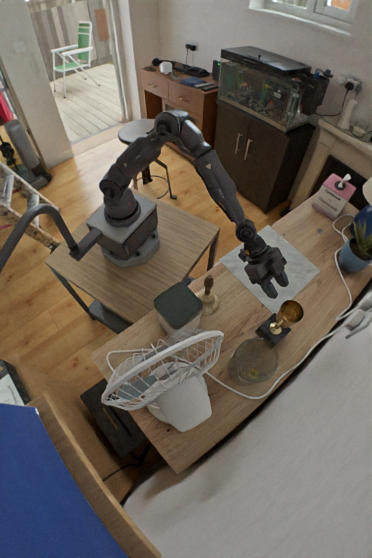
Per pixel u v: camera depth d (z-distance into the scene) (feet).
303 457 0.808
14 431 0.728
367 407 0.746
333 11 3.292
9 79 5.117
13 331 5.044
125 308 2.954
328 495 0.505
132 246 2.981
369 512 0.349
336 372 1.370
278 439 1.181
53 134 7.079
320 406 1.130
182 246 3.382
